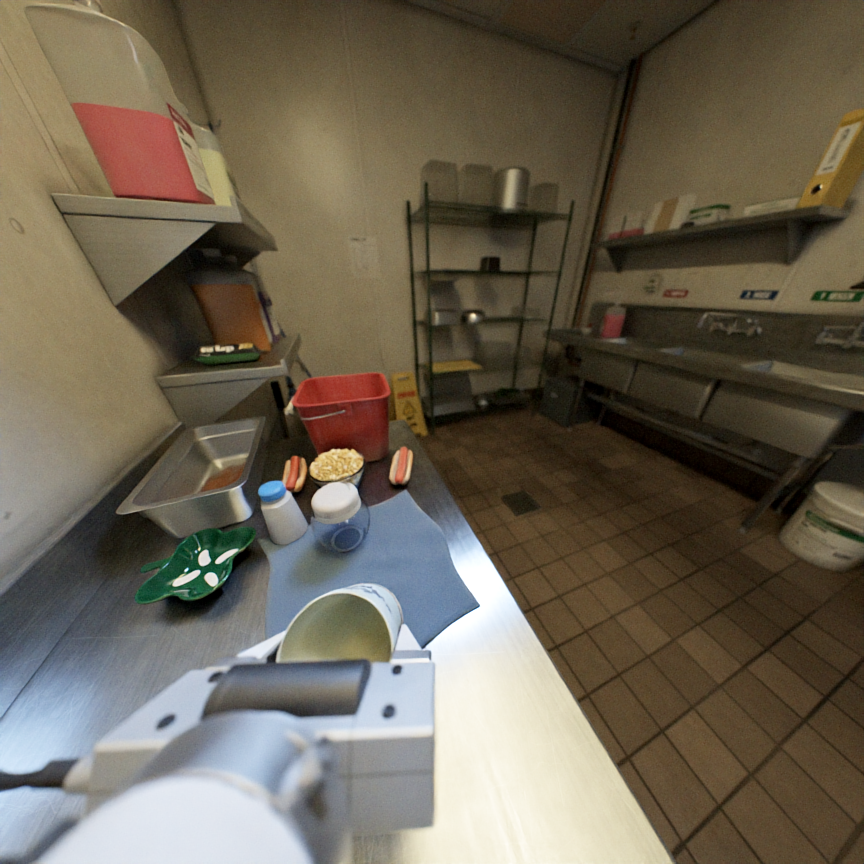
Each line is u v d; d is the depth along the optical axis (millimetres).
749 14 1504
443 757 258
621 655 1055
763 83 1503
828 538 1318
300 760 80
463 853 214
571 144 2258
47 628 336
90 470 462
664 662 1034
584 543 1514
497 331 2826
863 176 1286
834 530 1294
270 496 431
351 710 112
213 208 566
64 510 411
